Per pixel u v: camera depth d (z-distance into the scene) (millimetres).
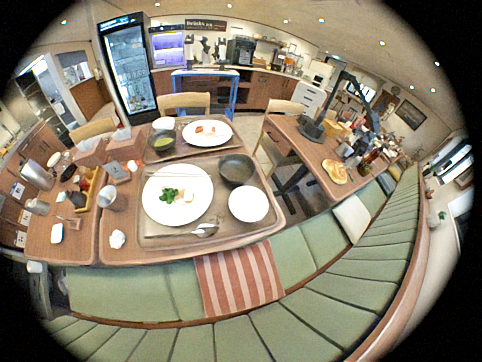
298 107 918
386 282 147
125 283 365
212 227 328
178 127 580
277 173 1423
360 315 111
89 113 1870
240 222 348
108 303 271
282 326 211
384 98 1600
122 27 475
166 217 315
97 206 311
